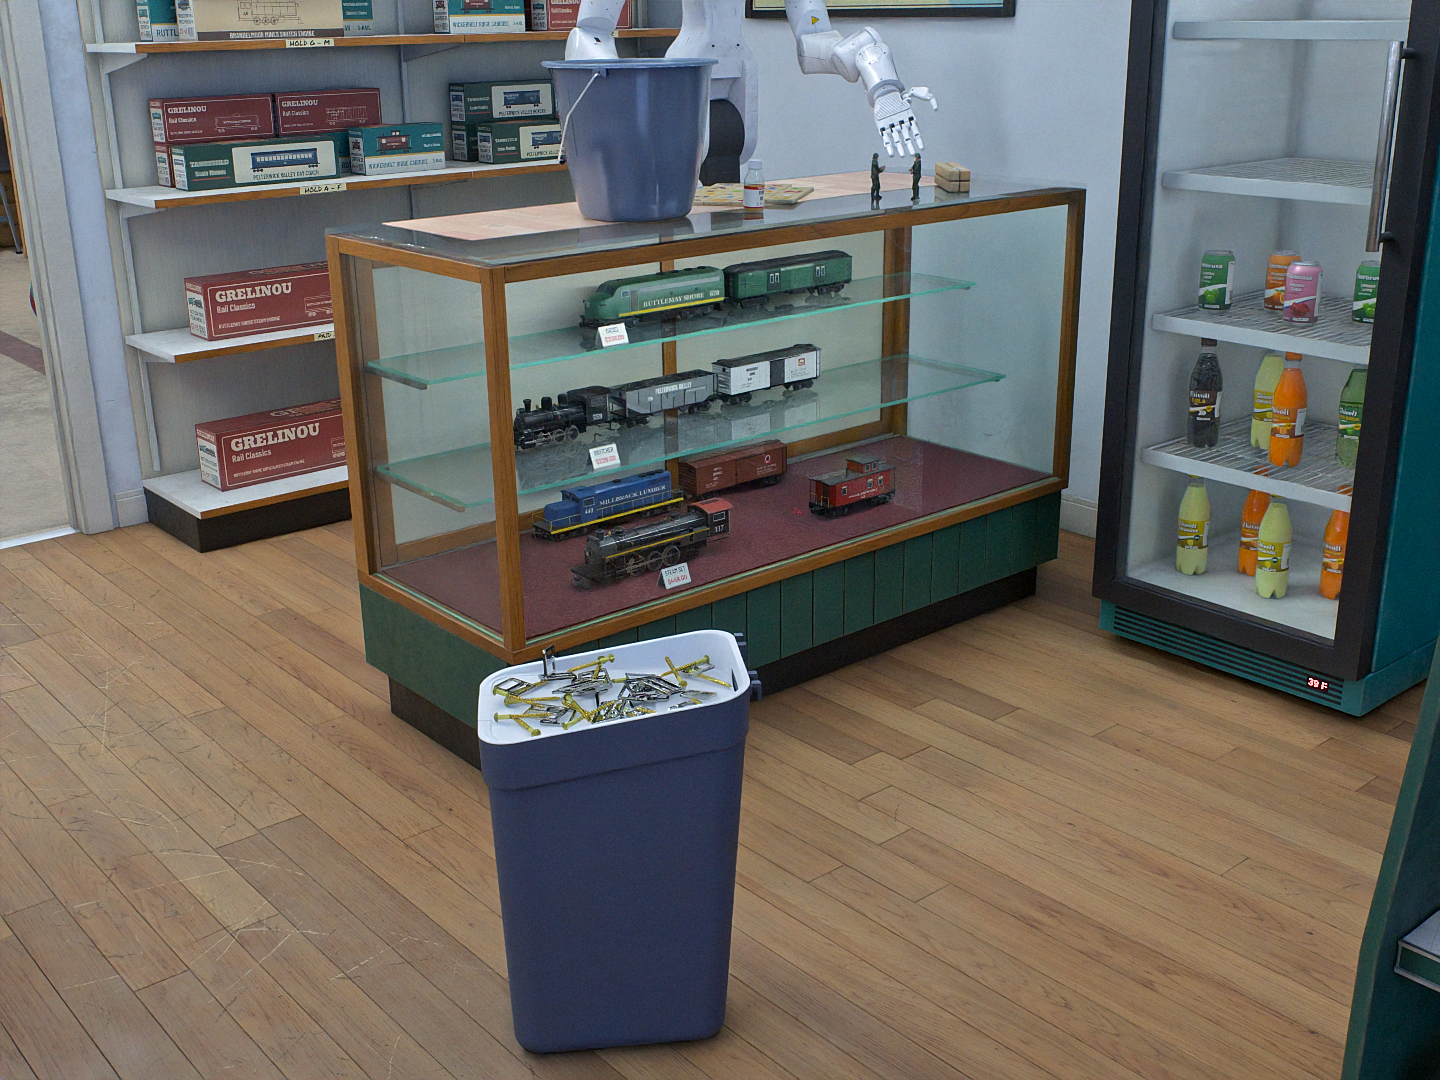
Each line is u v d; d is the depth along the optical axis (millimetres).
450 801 2703
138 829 2623
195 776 2804
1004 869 2462
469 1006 2142
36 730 2996
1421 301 2657
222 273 4070
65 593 3711
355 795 2728
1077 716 2987
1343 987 2149
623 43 4861
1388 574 2824
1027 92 3847
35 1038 2083
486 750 1863
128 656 3337
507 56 4605
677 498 3249
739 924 2326
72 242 3935
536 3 4421
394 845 2562
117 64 3779
